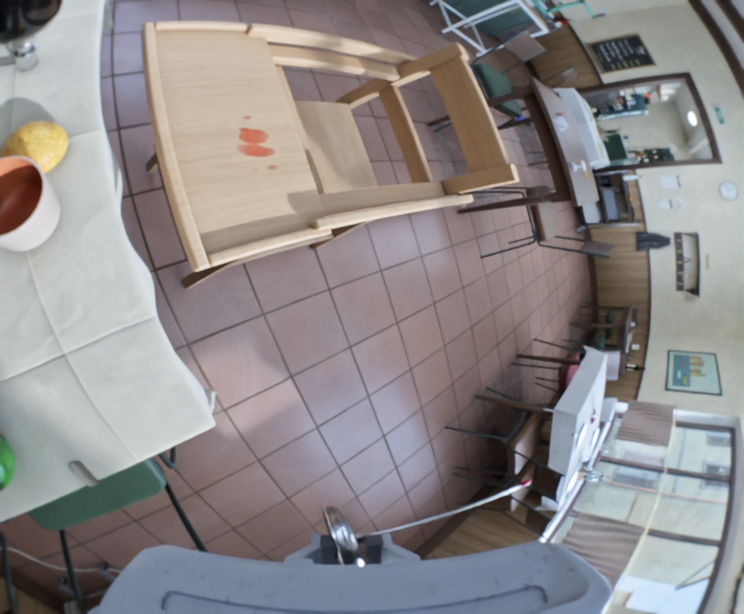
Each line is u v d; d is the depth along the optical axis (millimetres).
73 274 233
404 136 620
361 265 1421
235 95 325
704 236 2621
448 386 1891
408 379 1656
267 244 368
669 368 2852
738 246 2236
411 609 73
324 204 445
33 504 178
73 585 246
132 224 833
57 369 223
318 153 610
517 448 1632
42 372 212
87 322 245
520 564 93
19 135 145
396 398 1610
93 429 244
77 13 131
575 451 1632
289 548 1227
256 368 1142
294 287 1224
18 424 188
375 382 1510
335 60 429
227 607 68
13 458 159
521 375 2605
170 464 592
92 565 630
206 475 1007
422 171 638
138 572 74
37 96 157
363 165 686
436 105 1743
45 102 167
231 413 1081
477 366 2087
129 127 758
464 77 462
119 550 729
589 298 4300
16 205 180
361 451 1485
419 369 1705
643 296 3704
